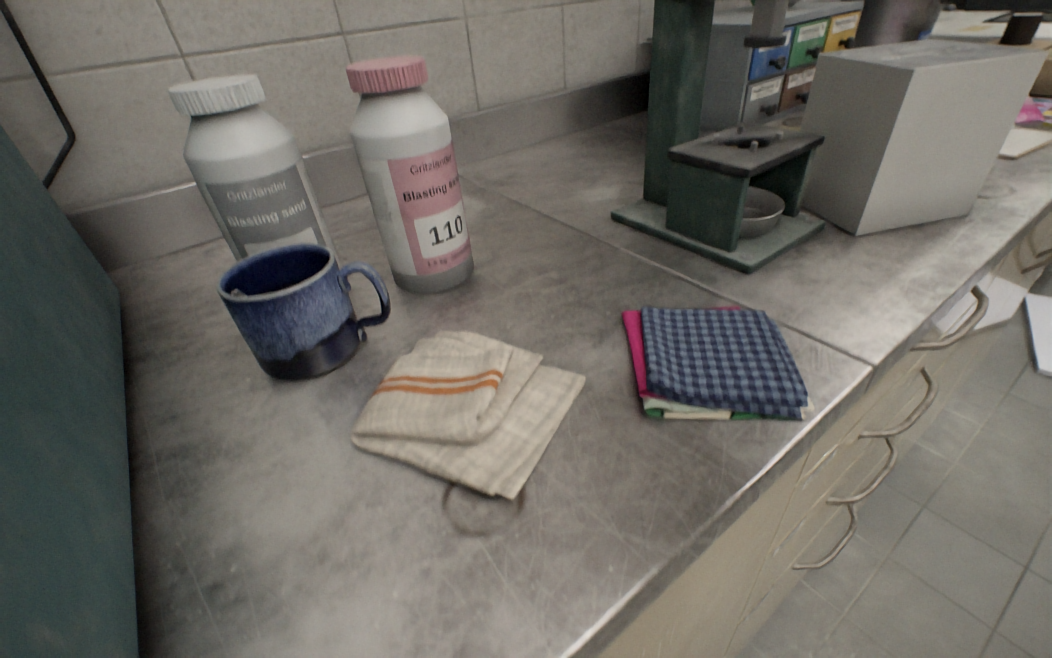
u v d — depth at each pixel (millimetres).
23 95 515
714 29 830
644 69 1030
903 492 1229
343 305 410
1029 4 1601
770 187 572
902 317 421
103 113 558
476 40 784
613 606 249
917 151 493
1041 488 1209
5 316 271
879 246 521
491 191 753
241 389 411
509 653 236
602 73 968
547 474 318
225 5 581
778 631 1000
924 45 530
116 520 277
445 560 276
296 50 644
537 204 689
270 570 279
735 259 500
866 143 504
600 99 979
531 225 633
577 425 350
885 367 397
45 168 549
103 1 520
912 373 647
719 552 416
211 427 377
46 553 206
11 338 266
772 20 436
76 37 520
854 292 457
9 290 291
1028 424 1368
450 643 241
